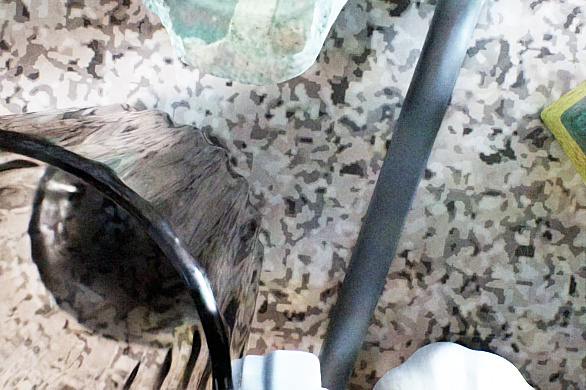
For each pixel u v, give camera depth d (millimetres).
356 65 196
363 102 197
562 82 196
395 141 189
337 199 201
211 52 162
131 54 197
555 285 203
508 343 206
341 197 201
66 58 197
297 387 109
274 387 109
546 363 206
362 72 196
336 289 204
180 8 167
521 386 180
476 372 178
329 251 203
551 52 195
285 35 156
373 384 208
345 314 192
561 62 195
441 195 200
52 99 198
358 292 191
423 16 194
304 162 200
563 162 199
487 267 203
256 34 157
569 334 205
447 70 185
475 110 197
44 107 199
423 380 180
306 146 199
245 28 158
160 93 198
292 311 205
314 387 110
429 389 178
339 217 202
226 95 198
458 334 206
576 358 206
